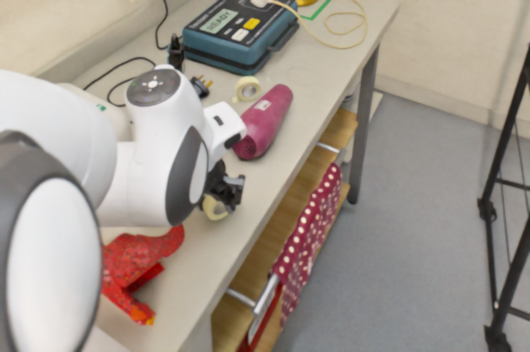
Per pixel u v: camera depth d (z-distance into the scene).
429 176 2.109
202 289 0.754
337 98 1.148
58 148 0.323
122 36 1.305
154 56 1.281
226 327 1.167
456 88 2.398
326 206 1.023
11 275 0.183
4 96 0.296
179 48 1.177
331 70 1.241
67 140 0.332
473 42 2.259
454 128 2.368
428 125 2.381
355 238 1.844
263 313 1.407
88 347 0.672
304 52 1.309
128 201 0.555
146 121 0.581
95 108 0.398
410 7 2.334
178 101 0.597
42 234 0.198
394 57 2.490
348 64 1.266
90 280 0.215
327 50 1.320
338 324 1.581
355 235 1.855
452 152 2.232
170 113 0.589
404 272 1.735
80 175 0.346
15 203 0.196
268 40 1.229
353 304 1.635
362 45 1.345
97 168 0.366
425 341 1.549
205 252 0.806
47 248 0.197
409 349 1.528
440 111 2.471
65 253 0.203
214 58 1.211
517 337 1.578
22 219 0.195
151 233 0.834
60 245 0.202
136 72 1.220
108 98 1.124
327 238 1.841
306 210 0.963
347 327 1.574
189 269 0.781
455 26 2.268
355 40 1.366
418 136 2.314
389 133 2.325
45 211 0.205
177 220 0.568
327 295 1.658
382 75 2.568
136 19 1.338
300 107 1.116
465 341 1.556
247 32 1.213
